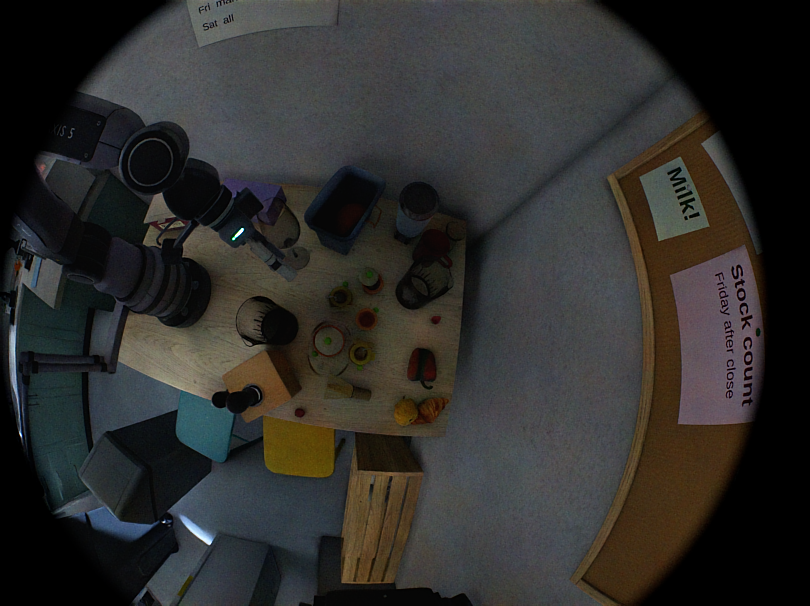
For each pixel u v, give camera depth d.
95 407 0.782
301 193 0.585
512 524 0.322
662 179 0.122
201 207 0.140
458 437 0.679
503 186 0.493
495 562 0.297
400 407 0.488
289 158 0.498
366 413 0.529
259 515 0.995
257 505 1.009
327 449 0.752
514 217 0.571
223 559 0.656
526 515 0.301
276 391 0.403
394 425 0.535
